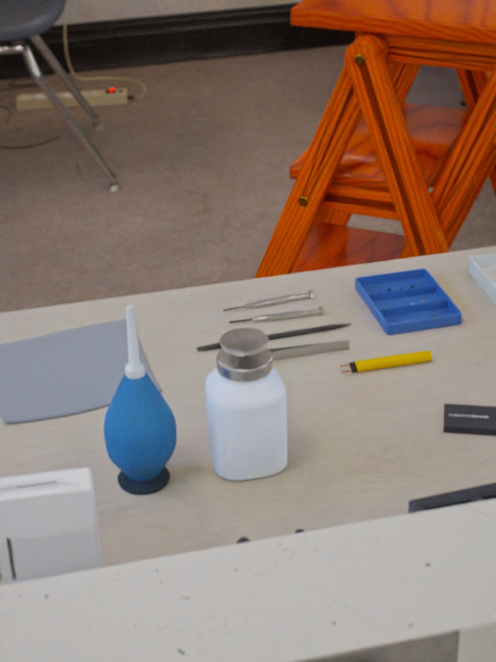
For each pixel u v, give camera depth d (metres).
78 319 1.236
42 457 1.038
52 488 0.807
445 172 1.662
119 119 3.875
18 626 0.694
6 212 3.306
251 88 4.088
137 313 1.243
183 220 3.235
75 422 1.081
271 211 3.268
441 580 0.717
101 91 3.996
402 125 1.634
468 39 1.567
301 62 4.301
